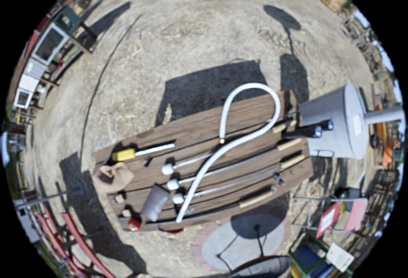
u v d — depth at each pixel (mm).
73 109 1072
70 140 1054
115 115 1064
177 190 426
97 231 926
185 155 431
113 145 432
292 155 430
